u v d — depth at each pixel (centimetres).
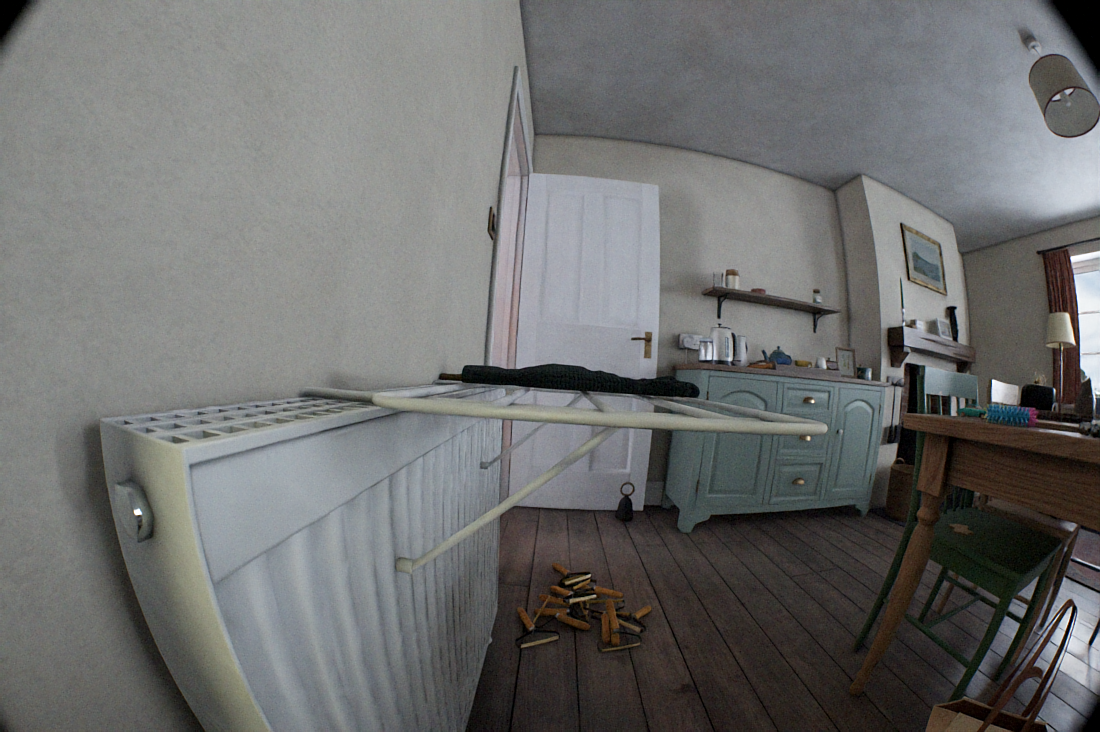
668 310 214.6
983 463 33.7
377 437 22.1
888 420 175.0
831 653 67.7
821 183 200.8
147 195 10.7
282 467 12.8
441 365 74.3
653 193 197.7
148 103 7.9
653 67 136.8
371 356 44.0
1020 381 129.8
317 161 26.5
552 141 213.3
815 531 158.9
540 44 129.0
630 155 211.4
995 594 25.4
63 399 7.2
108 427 7.8
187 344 16.4
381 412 22.3
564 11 105.8
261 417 14.2
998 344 157.9
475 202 88.2
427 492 33.0
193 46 8.6
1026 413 23.7
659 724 57.7
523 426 203.9
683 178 210.3
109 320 10.0
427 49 41.4
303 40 17.9
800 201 206.0
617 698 67.9
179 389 15.9
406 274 52.4
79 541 7.1
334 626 16.2
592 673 77.7
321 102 24.0
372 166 36.7
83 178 5.8
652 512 204.4
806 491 169.5
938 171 119.2
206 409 14.4
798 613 92.3
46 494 5.5
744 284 211.4
